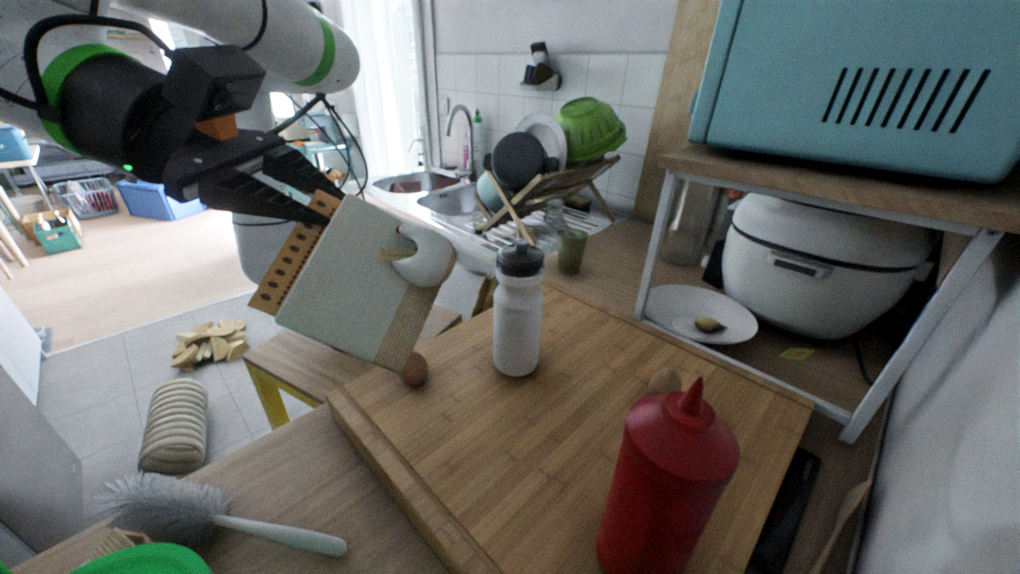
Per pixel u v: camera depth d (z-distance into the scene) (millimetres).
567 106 1188
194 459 1452
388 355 367
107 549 374
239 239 824
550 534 409
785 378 689
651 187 1307
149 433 1460
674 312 845
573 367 632
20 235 3486
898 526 382
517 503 437
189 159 333
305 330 341
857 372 705
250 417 1750
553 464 480
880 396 521
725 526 418
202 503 459
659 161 602
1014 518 236
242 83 336
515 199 1160
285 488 504
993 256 533
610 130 1131
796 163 559
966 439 342
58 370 2001
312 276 350
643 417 299
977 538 260
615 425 532
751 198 767
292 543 429
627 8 1237
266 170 399
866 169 530
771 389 595
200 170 330
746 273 763
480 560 387
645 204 1340
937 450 386
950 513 306
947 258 483
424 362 580
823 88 477
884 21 425
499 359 598
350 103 2651
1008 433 287
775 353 748
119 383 1925
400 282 380
